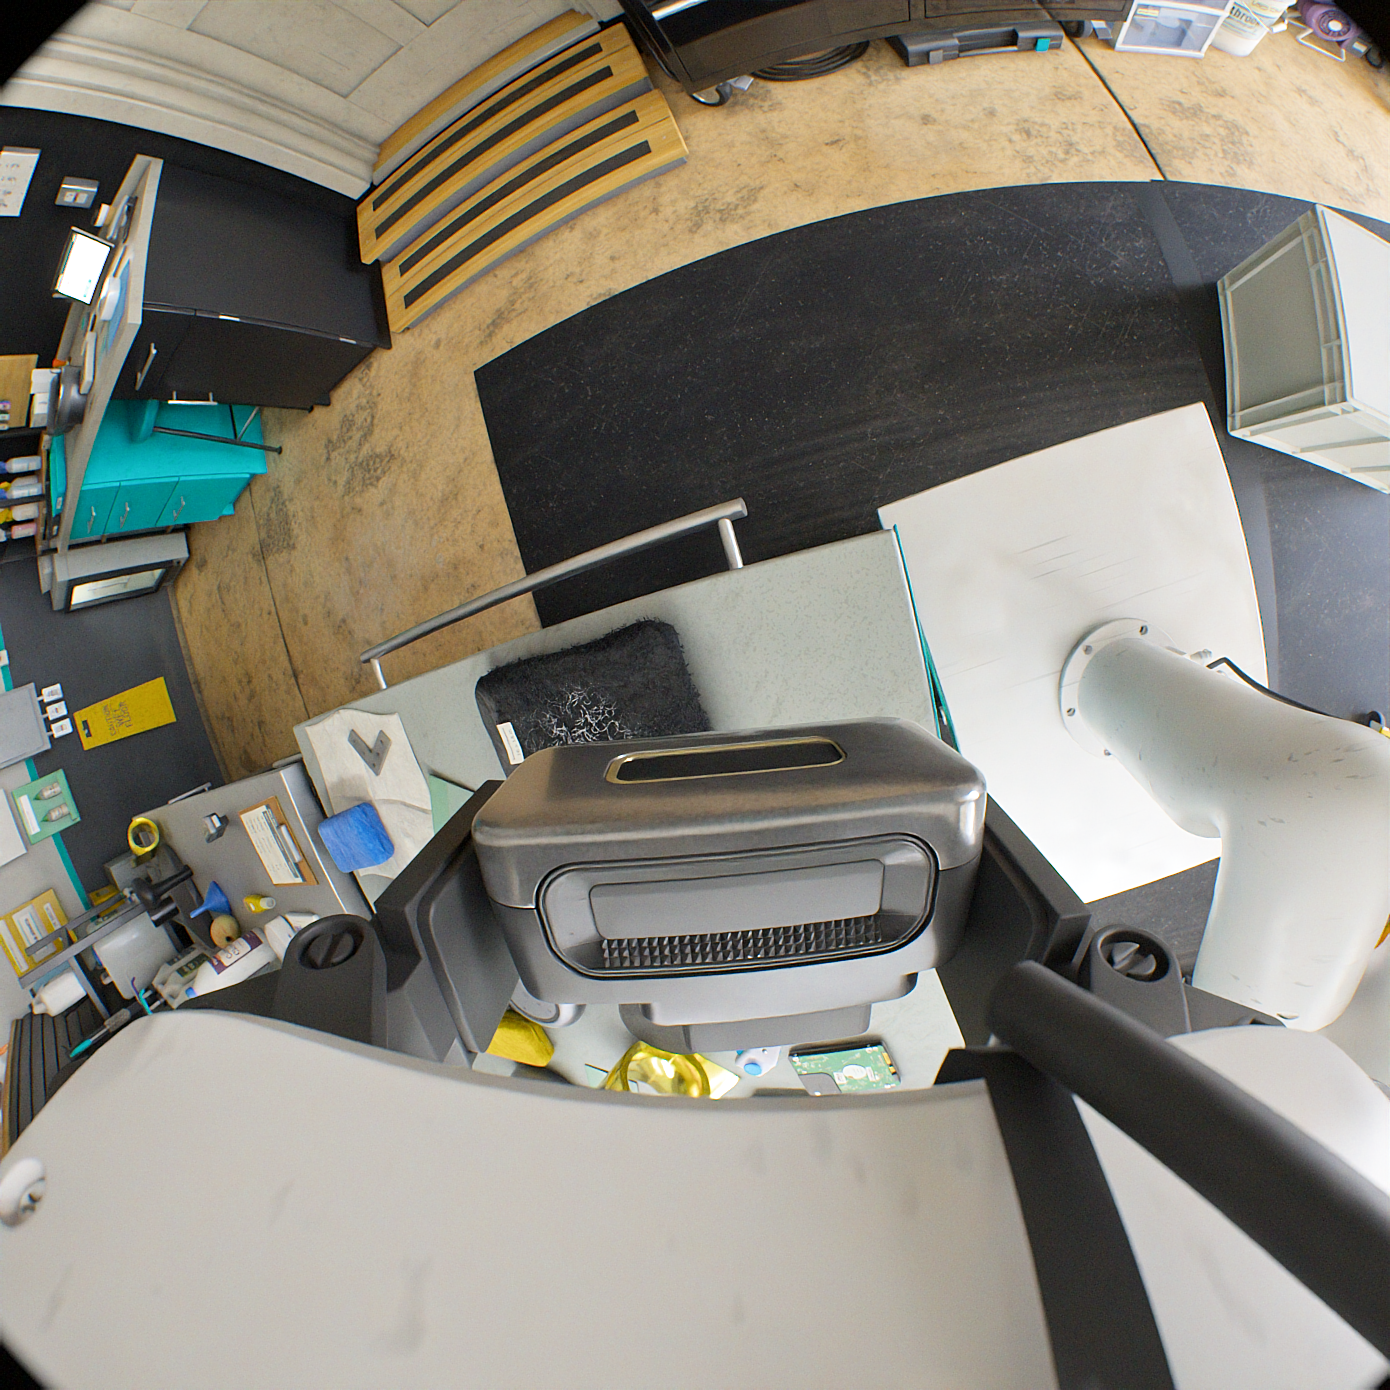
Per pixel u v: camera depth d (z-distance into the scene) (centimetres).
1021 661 40.5
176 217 53.8
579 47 68.8
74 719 160.8
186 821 88.2
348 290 112.7
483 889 7.3
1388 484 54.1
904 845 6.2
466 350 125.2
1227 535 30.7
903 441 102.0
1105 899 115.9
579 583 136.3
